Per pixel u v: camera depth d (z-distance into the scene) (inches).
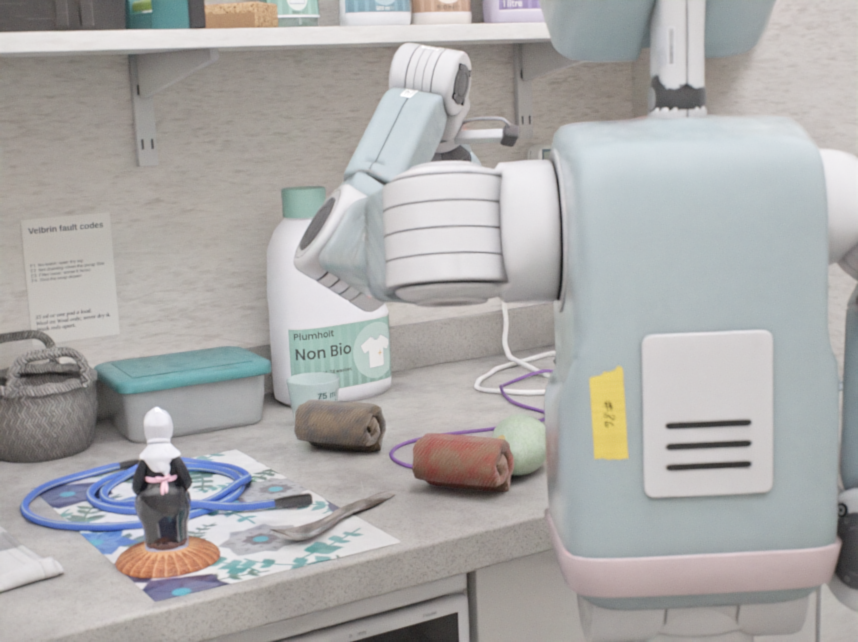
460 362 73.62
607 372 32.10
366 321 65.62
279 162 67.58
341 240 39.58
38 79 60.90
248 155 66.67
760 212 31.67
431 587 48.13
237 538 47.00
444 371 71.60
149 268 64.87
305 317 63.87
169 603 41.52
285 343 64.28
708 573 32.83
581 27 33.93
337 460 56.04
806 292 31.98
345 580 44.46
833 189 33.48
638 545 32.75
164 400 65.40
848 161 34.03
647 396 32.12
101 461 57.21
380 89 69.94
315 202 63.80
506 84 73.91
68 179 62.24
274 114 67.07
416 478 51.13
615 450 32.37
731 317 31.99
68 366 60.65
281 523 48.39
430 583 48.09
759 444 32.37
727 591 33.00
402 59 46.82
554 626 51.37
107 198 63.31
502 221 33.71
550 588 51.00
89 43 51.17
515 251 33.47
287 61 67.03
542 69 72.11
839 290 66.88
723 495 32.62
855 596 33.95
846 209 33.38
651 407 32.16
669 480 32.43
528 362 72.97
